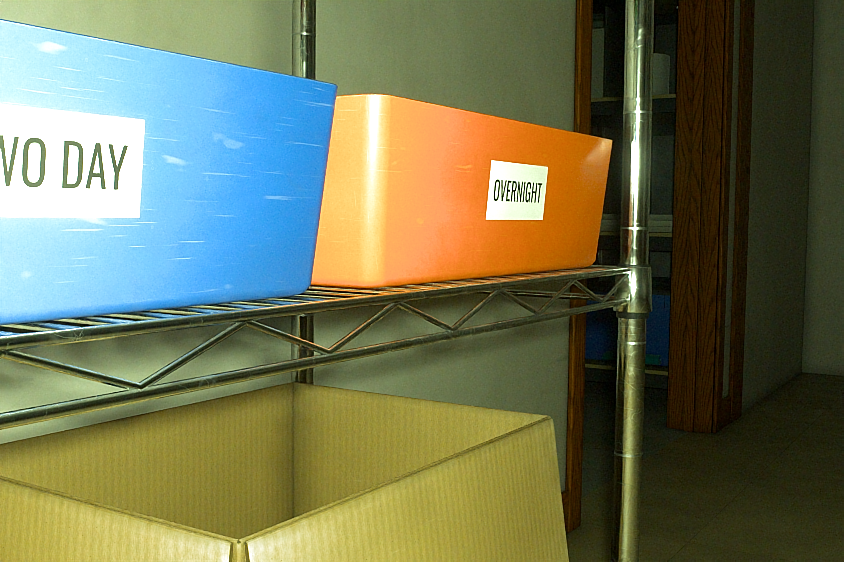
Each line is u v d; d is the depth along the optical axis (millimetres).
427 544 640
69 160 362
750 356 2988
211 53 971
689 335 2647
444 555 656
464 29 1398
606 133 4058
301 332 1048
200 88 414
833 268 3644
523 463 767
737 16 2679
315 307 467
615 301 812
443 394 1396
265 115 451
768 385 3230
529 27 1576
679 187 2653
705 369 2640
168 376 943
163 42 916
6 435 792
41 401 820
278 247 472
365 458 931
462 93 1401
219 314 413
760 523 1856
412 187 566
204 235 428
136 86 384
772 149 3117
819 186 3656
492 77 1476
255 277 461
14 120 340
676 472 2231
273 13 1047
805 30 3501
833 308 3651
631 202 837
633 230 838
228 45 991
